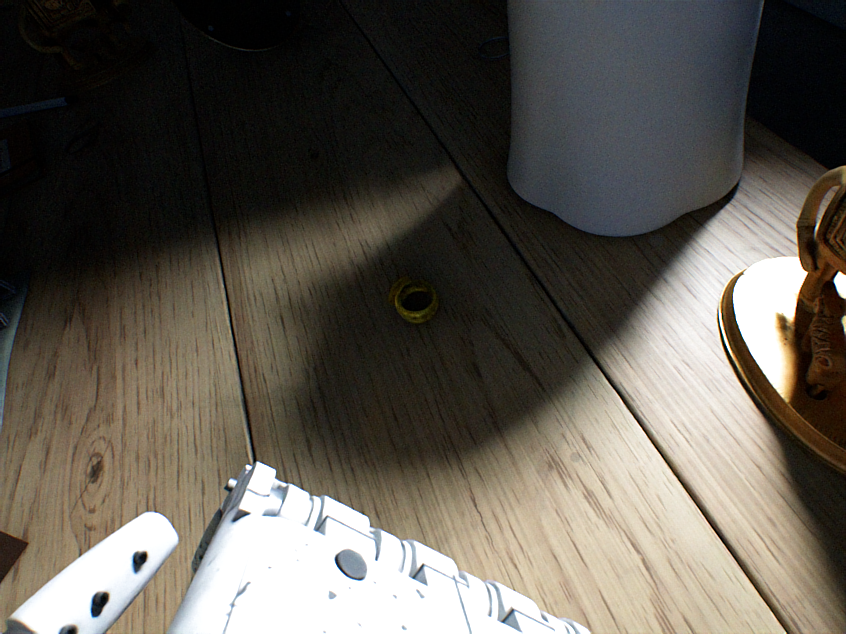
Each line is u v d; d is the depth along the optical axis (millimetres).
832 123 1322
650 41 211
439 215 327
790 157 295
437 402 253
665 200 267
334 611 76
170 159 433
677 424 223
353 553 89
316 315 301
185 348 307
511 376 252
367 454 245
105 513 256
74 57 607
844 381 209
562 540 206
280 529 86
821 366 196
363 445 248
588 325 260
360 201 351
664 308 256
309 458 250
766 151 301
